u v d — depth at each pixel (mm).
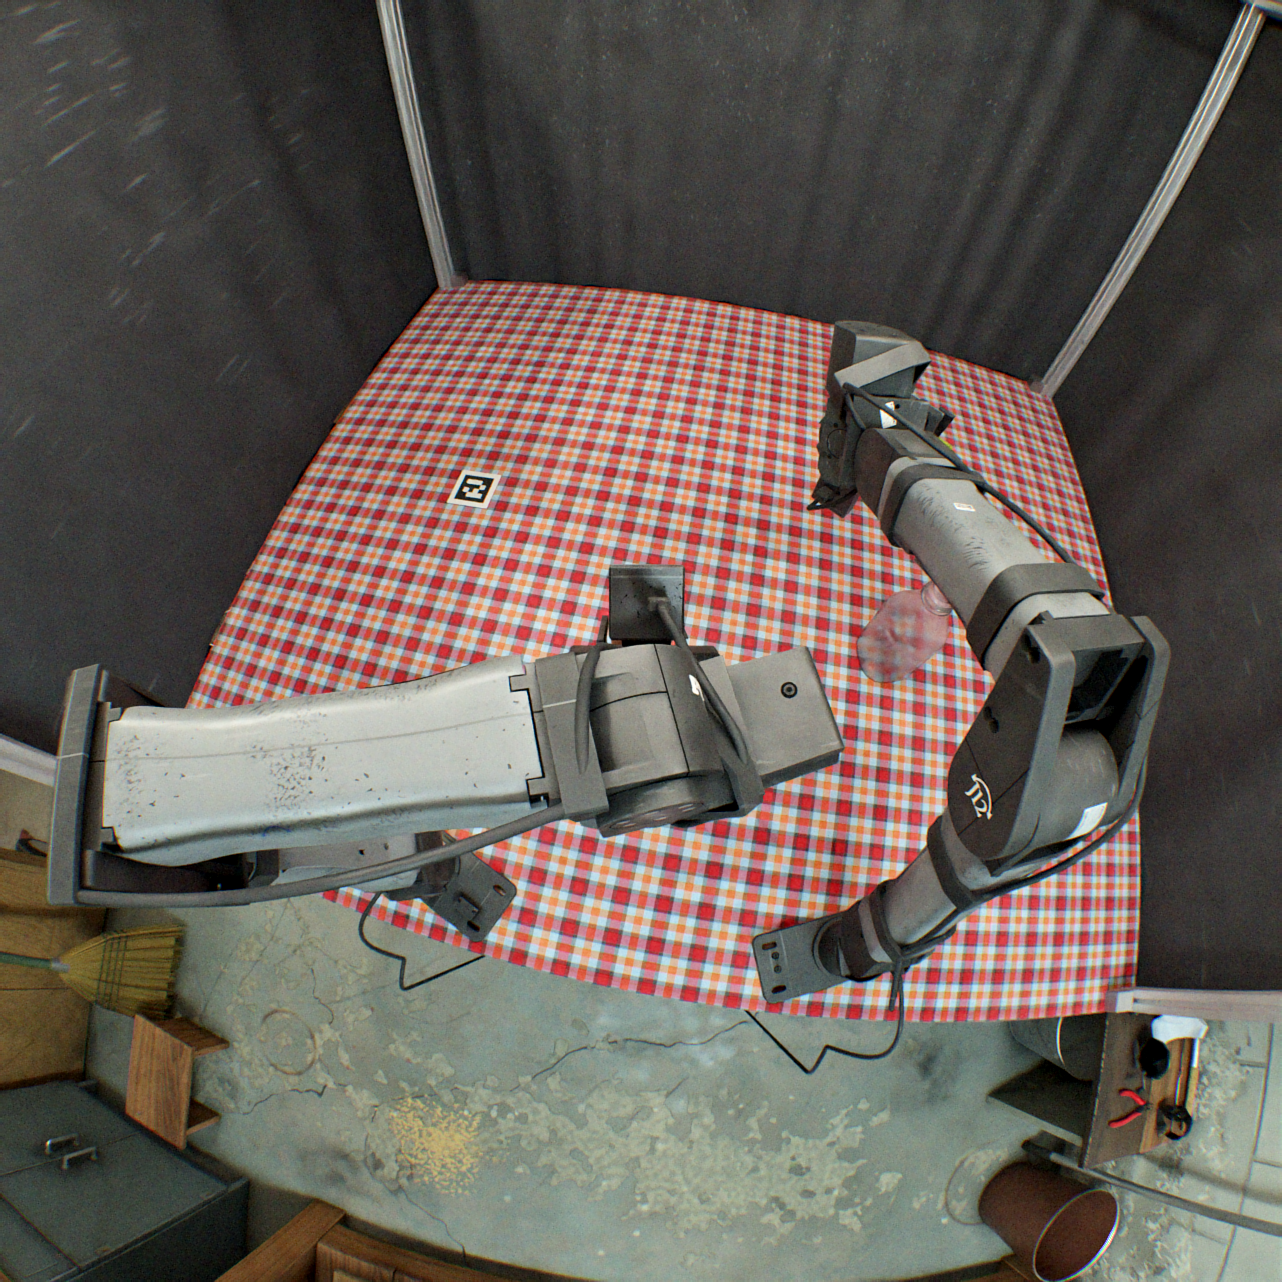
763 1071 1024
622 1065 1032
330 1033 1016
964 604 278
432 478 782
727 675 258
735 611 693
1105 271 682
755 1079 1015
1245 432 447
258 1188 781
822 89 590
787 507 768
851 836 573
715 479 787
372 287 825
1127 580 689
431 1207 830
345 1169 852
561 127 720
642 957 516
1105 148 502
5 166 183
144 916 1081
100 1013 923
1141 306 636
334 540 733
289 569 711
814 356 930
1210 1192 391
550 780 180
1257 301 387
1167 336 580
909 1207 827
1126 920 506
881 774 604
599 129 719
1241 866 376
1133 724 207
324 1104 929
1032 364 915
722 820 581
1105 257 661
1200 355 517
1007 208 664
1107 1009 450
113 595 475
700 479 787
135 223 357
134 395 439
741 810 226
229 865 223
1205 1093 550
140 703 182
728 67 592
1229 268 422
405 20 539
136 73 253
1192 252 492
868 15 467
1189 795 485
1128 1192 579
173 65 287
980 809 239
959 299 854
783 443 825
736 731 235
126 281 377
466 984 1103
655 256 937
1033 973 490
